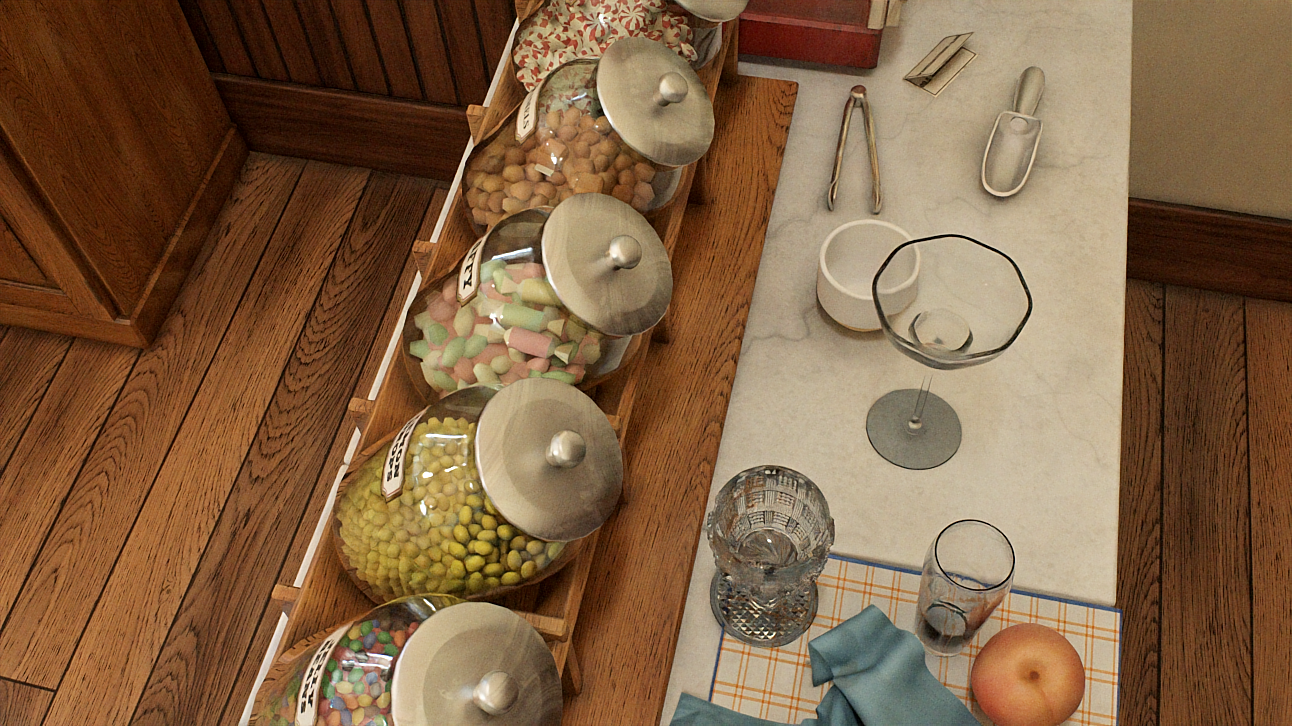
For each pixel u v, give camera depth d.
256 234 2.422
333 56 2.264
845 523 1.057
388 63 2.247
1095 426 1.095
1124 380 2.155
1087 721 0.959
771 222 1.233
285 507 2.104
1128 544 1.995
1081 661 0.924
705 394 1.118
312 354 2.267
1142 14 1.808
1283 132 1.926
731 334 1.150
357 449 0.999
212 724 1.913
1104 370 1.124
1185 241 2.150
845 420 1.110
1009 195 1.235
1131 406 2.127
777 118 1.289
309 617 0.930
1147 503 2.031
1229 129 1.947
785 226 1.229
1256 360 2.163
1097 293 1.169
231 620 2.002
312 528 2.081
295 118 2.414
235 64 2.344
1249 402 2.120
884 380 1.130
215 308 2.332
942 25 1.365
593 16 1.188
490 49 2.159
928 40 1.354
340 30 2.205
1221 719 1.841
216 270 2.380
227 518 2.099
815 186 1.254
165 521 2.102
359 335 2.284
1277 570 1.959
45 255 2.059
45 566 2.068
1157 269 2.225
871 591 1.023
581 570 0.908
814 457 1.092
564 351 0.994
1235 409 2.114
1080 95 1.301
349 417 2.192
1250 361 2.162
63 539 2.093
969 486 1.070
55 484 2.150
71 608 2.026
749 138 1.277
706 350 1.142
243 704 1.928
